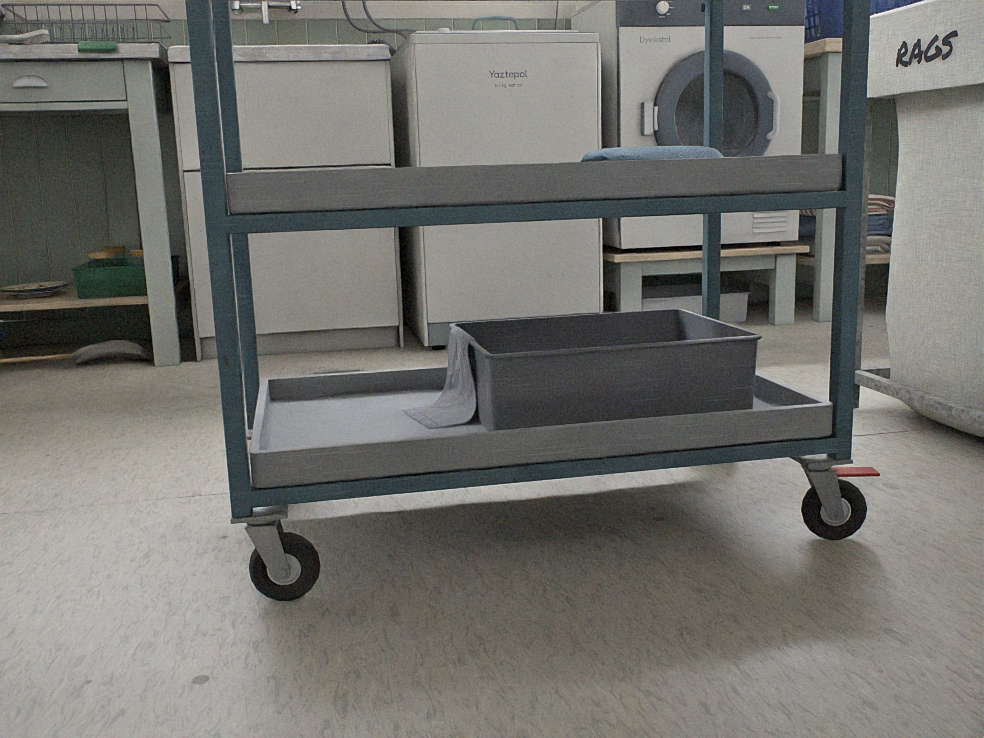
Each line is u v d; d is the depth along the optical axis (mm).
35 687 1040
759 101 2987
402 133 3077
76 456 1923
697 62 2926
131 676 1057
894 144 3764
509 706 973
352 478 1194
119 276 2852
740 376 1365
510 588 1248
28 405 2387
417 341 3117
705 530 1424
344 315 2933
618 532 1427
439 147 2800
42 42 2705
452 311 2898
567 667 1045
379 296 2943
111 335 3326
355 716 964
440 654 1082
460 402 1452
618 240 3055
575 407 1322
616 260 3010
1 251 3210
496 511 1532
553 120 2849
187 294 3301
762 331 3090
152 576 1323
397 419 1442
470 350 1414
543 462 1241
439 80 2764
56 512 1596
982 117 1675
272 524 1201
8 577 1336
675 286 3544
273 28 3245
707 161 1206
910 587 1212
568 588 1242
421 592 1245
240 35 3229
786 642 1083
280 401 1584
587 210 1187
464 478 1221
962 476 1626
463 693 1000
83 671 1071
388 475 1203
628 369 1326
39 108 2644
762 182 1225
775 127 2968
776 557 1318
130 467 1836
